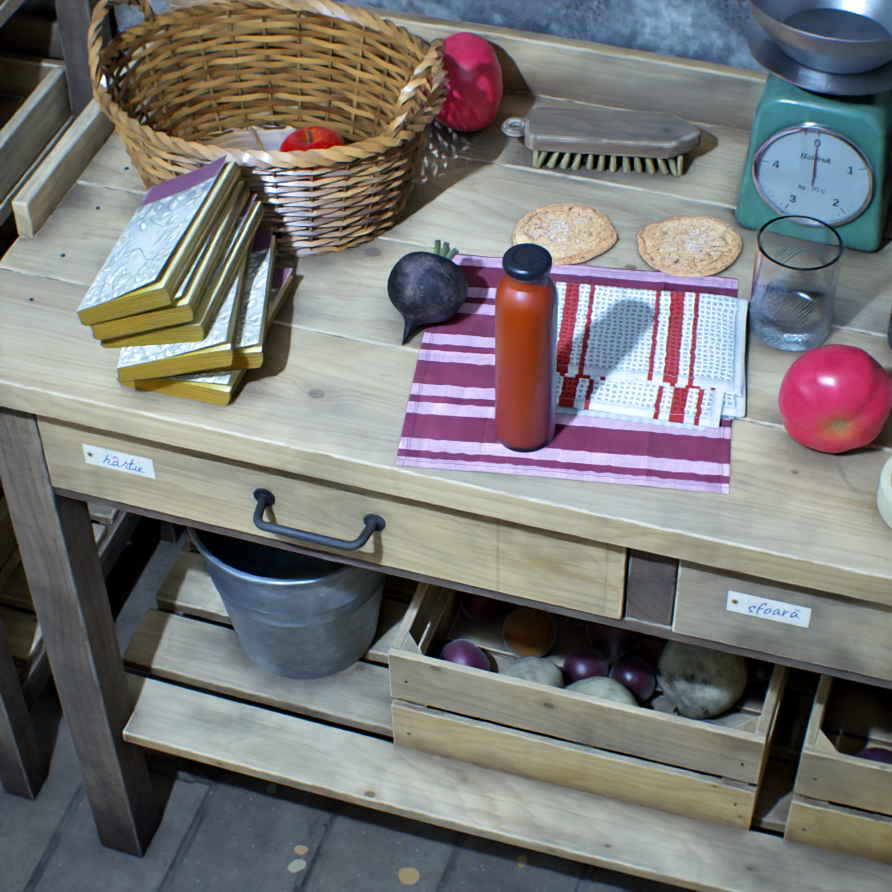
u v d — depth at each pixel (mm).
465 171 1965
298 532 1757
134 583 2706
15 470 1897
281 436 1694
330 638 2210
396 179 1832
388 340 1781
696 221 1888
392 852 2378
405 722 2164
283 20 1951
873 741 2187
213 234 1693
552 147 1939
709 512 1618
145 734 2220
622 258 1860
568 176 1957
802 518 1611
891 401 1613
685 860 2081
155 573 2719
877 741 2184
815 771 1992
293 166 1750
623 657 2278
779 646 1712
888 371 1739
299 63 1972
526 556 1737
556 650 2288
